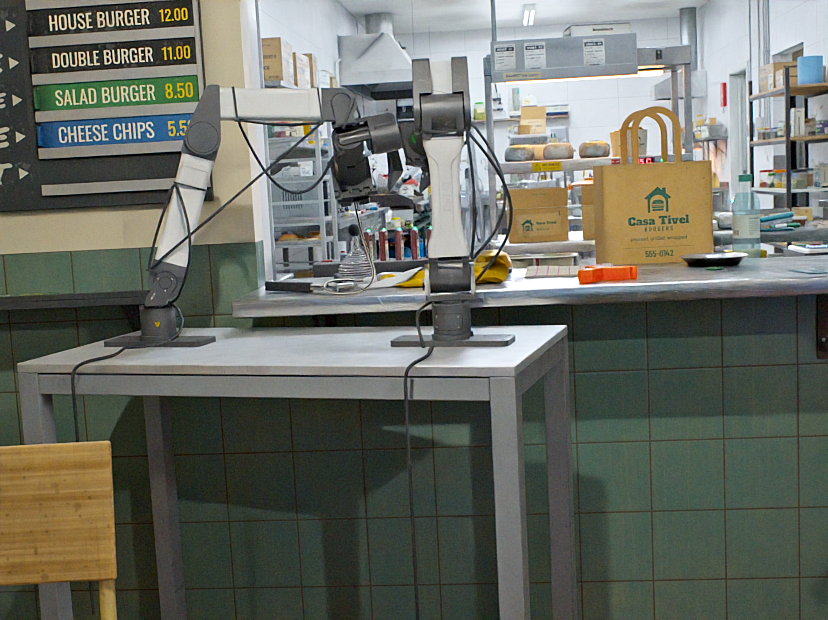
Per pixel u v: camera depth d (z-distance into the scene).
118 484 2.438
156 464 2.268
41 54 2.314
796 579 2.332
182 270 1.994
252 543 2.427
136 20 2.287
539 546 2.372
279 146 7.036
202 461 2.414
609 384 2.317
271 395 1.745
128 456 2.428
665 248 2.547
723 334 2.284
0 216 2.388
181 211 1.992
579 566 2.369
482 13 13.094
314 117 2.006
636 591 2.365
